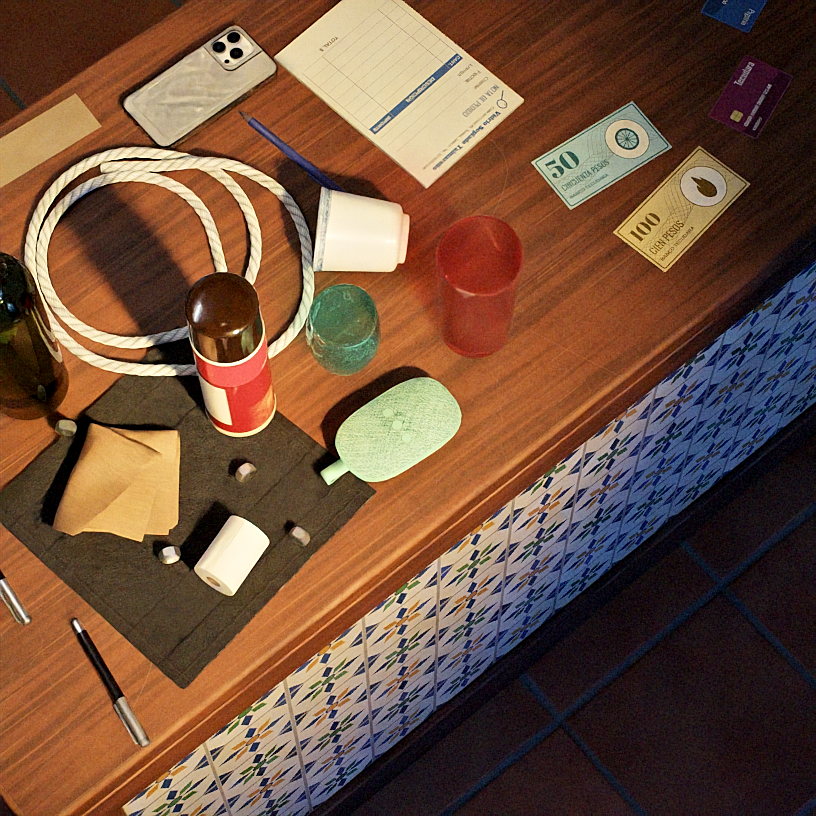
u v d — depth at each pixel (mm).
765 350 2270
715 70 1996
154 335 1859
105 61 2001
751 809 2613
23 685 1731
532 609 2439
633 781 2628
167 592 1762
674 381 2100
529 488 2025
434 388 1816
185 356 1859
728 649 2703
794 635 2712
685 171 1947
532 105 1979
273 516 1792
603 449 2108
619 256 1908
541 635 2534
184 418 1833
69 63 3100
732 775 2631
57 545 1781
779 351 2319
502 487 1908
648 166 1950
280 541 1782
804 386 2552
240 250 1911
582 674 2689
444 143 1955
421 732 2482
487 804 2616
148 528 1784
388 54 1999
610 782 2631
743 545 2766
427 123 1965
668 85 1989
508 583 2260
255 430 1821
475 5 2029
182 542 1782
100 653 1743
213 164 1929
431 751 2645
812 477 2809
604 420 1975
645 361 1864
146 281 1897
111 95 1984
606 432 2066
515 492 1949
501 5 2029
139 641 1743
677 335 1874
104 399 1841
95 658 1731
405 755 2499
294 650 1840
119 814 1853
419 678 2307
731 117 1972
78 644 1747
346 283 1896
